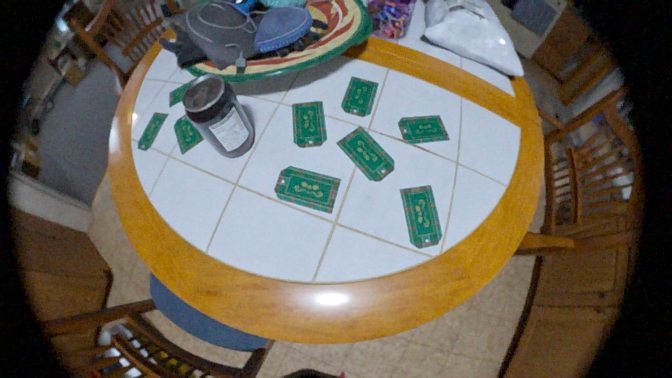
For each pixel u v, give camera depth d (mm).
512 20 1248
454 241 285
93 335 695
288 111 353
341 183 313
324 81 373
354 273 276
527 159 325
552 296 663
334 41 321
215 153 332
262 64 307
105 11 416
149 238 289
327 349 874
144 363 283
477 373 774
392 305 261
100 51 494
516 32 1316
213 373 358
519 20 1165
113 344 272
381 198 306
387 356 854
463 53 390
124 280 946
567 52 1063
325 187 311
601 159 299
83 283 656
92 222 1055
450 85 375
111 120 1337
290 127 343
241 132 285
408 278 272
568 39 949
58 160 1257
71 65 1446
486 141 336
